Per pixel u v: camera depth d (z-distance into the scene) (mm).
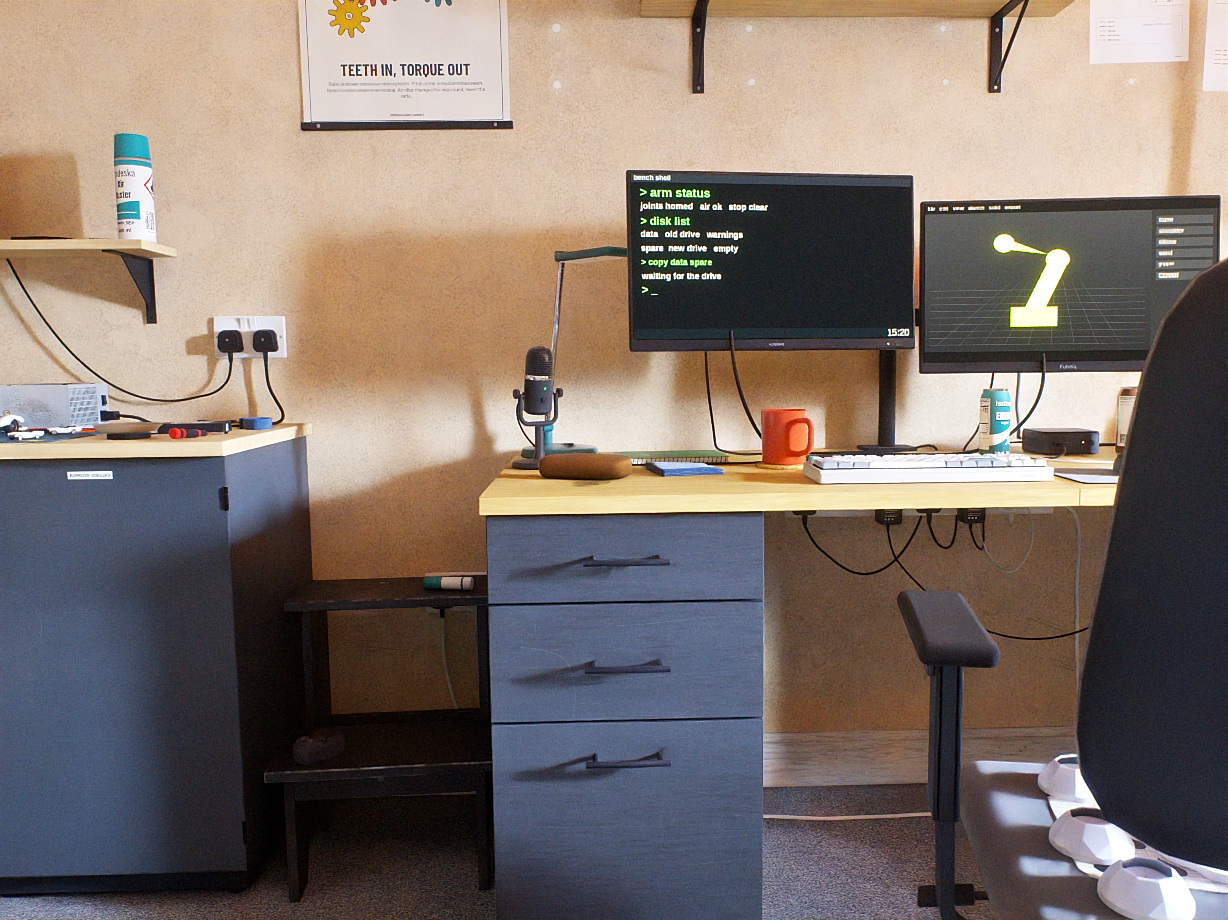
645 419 2091
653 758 1464
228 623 1636
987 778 1178
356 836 1962
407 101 2003
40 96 1983
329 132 2008
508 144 2022
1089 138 2060
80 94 1985
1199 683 727
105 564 1619
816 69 2027
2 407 1856
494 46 1997
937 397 2106
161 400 2029
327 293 2042
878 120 2042
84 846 1668
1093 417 2122
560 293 1944
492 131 2019
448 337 2059
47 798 1657
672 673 1451
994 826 1065
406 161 2019
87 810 1662
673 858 1482
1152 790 760
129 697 1644
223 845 1676
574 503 1399
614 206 2042
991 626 2164
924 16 2018
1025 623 2165
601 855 1477
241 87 1993
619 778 1466
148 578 1624
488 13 1990
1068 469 1639
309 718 1878
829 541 2132
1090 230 1806
